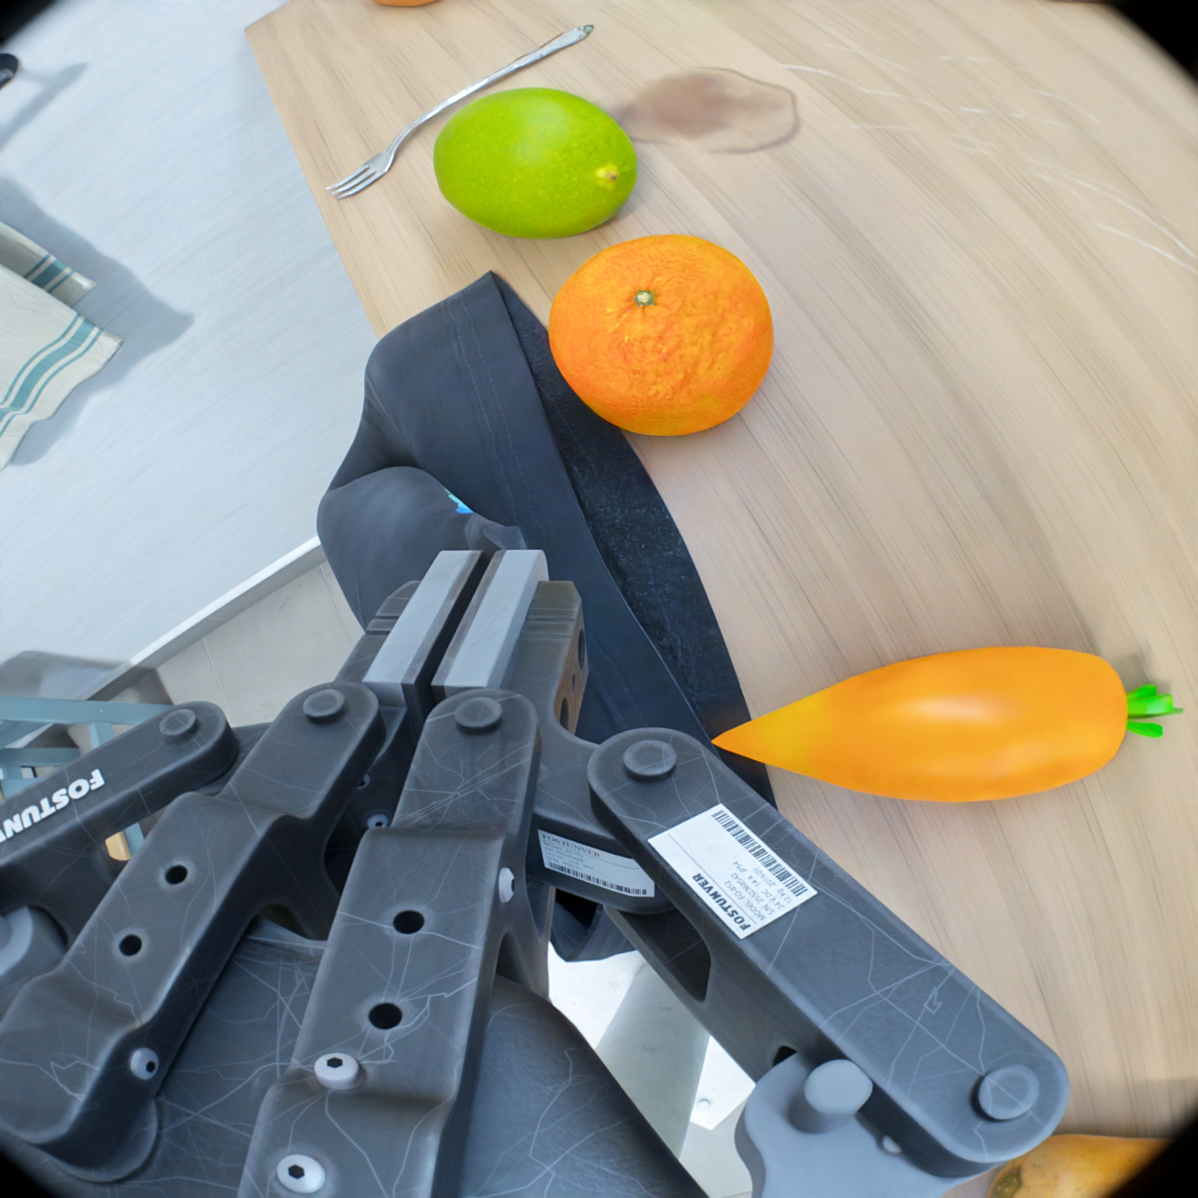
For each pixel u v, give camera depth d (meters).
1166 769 0.173
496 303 0.241
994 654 0.166
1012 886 0.182
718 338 0.179
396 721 0.088
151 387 0.673
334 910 0.072
